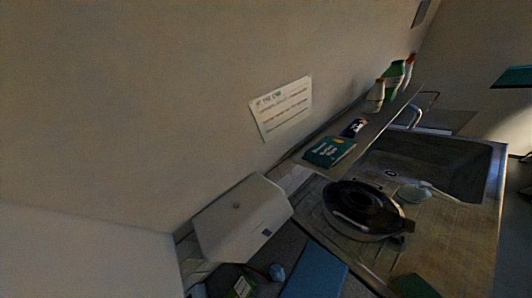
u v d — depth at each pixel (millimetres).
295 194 818
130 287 208
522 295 724
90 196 234
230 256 350
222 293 559
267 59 330
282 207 428
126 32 182
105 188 242
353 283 487
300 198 811
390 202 449
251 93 343
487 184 620
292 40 350
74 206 227
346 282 493
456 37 1055
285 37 334
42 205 203
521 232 900
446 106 1346
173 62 225
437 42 1129
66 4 149
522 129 1137
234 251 352
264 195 389
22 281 140
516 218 957
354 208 450
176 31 211
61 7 148
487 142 783
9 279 135
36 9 140
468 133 1371
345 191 503
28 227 174
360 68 662
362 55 618
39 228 181
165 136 265
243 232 336
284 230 691
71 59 165
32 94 160
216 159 365
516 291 738
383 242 557
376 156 1234
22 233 166
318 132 649
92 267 192
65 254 181
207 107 291
